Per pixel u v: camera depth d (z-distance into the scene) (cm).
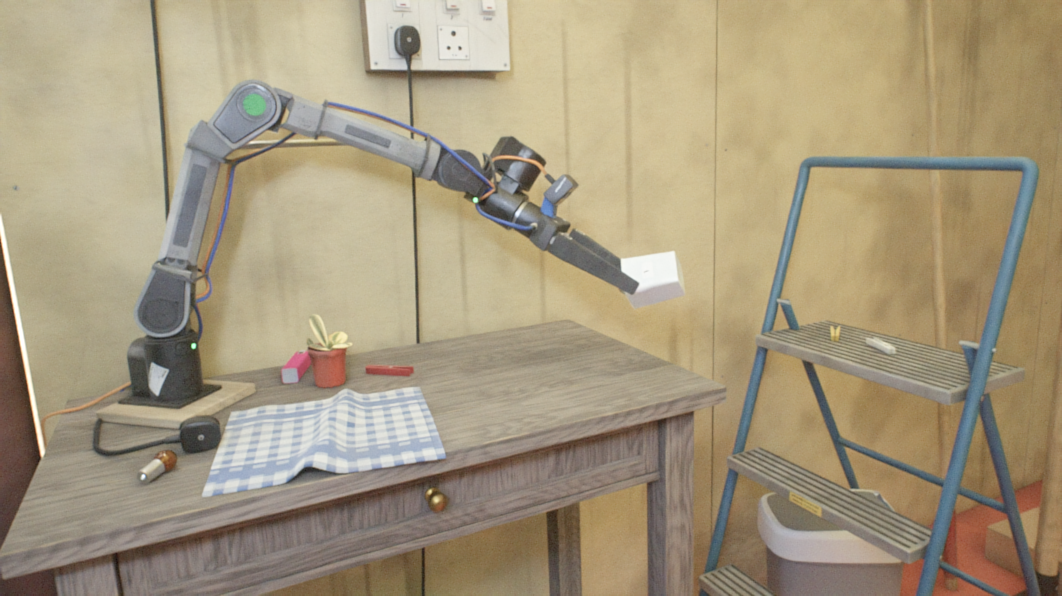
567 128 131.9
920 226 180.5
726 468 163.7
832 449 179.0
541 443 84.0
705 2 141.1
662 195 143.8
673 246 147.0
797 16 152.0
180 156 104.6
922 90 172.9
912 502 197.4
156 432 87.1
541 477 90.8
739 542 169.4
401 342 124.2
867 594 143.2
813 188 162.0
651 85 138.5
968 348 109.3
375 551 81.7
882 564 141.2
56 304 100.6
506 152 102.0
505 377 102.5
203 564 73.9
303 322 116.2
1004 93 187.1
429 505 81.8
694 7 140.1
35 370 100.7
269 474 74.3
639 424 95.8
